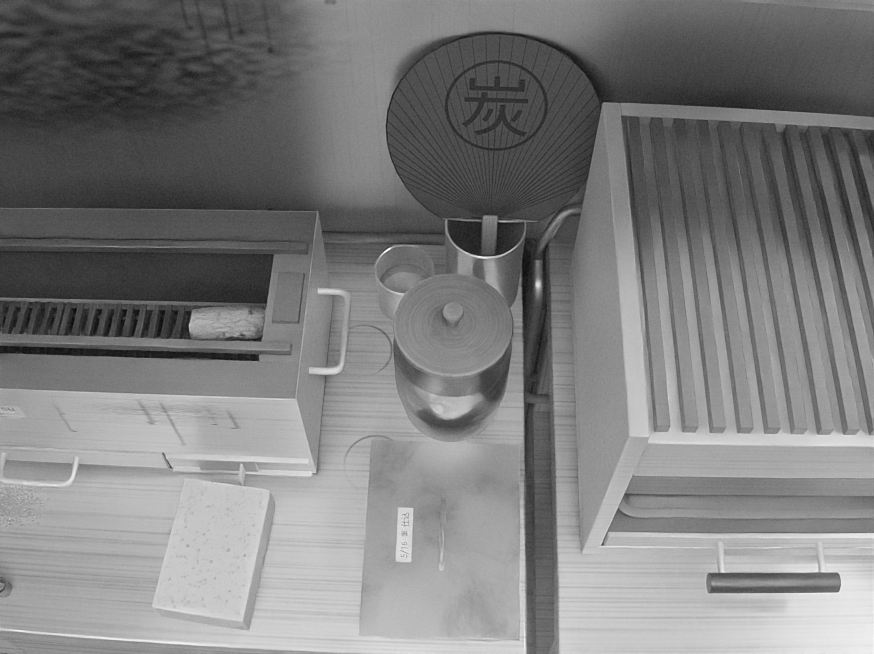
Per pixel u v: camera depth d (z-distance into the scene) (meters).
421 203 1.149
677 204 0.946
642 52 1.023
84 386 0.978
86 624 1.053
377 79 1.072
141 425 1.036
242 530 1.068
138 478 1.142
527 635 1.701
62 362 0.991
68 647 1.134
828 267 0.895
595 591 1.076
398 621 1.007
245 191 1.246
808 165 0.973
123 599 1.068
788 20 0.972
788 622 1.055
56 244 1.054
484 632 1.001
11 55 1.043
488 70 1.035
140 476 1.143
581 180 1.122
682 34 0.998
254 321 1.127
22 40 1.024
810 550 1.051
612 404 0.896
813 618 1.057
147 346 0.990
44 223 1.081
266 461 1.091
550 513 1.542
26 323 1.208
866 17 0.960
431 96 1.057
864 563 1.088
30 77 1.073
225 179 1.226
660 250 0.918
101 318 1.171
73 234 1.073
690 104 1.086
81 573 1.082
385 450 1.104
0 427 1.056
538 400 1.494
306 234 1.072
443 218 1.162
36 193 1.256
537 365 1.559
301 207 1.272
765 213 0.926
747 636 1.048
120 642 1.054
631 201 0.947
